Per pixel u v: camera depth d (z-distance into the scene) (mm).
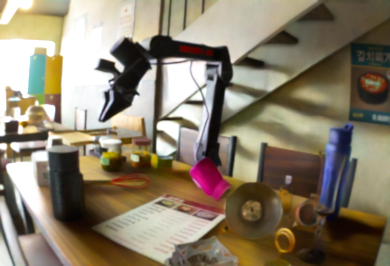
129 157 1244
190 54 785
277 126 2288
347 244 512
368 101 1727
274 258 486
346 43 1763
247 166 2525
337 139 615
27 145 2418
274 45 2191
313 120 2060
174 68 1807
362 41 1701
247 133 2502
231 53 1489
